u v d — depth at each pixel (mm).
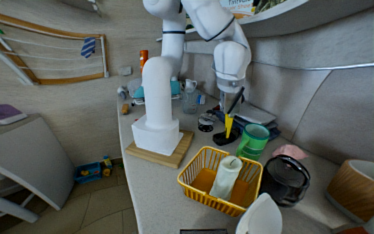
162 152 428
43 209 1009
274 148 456
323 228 241
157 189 325
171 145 444
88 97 1089
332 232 234
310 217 251
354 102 336
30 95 899
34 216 946
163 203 286
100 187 1174
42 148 916
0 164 717
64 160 1118
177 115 710
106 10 872
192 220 246
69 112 1051
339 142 367
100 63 1021
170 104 418
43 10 778
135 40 1071
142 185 332
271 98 548
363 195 237
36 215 954
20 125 821
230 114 380
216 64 312
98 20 876
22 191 1158
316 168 361
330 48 356
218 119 675
